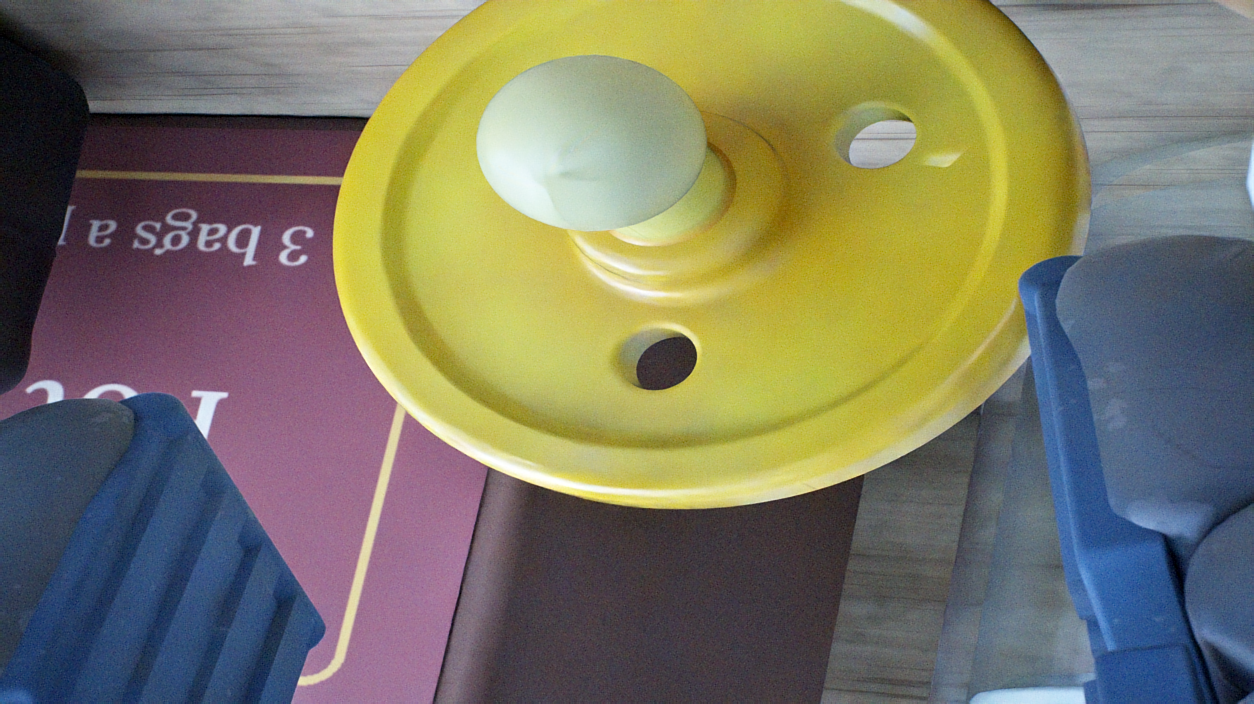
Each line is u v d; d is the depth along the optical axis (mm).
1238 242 129
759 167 164
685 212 161
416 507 220
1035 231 159
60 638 124
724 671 259
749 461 162
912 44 167
